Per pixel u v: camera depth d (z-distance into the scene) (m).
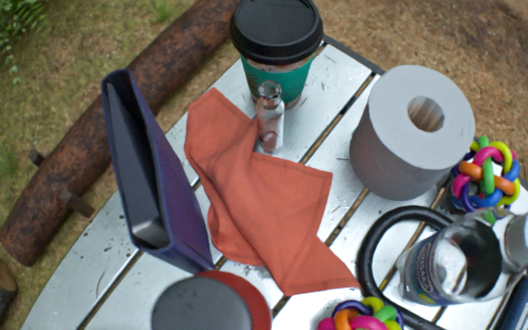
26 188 1.009
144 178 0.236
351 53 0.475
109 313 0.368
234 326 0.182
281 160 0.425
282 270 0.374
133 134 0.270
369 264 0.374
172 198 0.256
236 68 0.468
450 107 0.337
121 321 0.366
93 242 0.395
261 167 0.422
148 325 0.366
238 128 0.433
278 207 0.396
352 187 0.416
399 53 1.369
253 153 0.428
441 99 0.340
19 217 0.970
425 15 1.448
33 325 0.355
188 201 0.323
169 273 0.385
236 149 0.394
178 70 1.187
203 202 0.411
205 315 0.184
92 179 1.125
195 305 0.185
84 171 1.072
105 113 0.250
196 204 0.374
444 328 0.348
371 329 0.288
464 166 0.352
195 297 0.187
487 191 0.337
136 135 0.284
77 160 1.049
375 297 0.332
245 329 0.181
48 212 1.014
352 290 0.379
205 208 0.408
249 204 0.378
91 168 1.089
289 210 0.400
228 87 0.458
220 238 0.387
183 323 0.182
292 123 0.442
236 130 0.432
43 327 0.356
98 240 0.395
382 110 0.335
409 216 0.391
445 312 0.368
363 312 0.327
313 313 0.372
